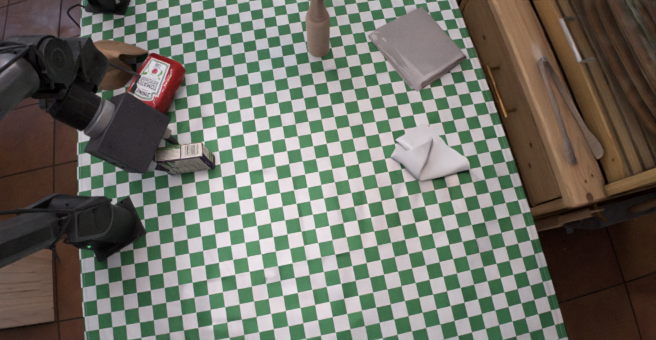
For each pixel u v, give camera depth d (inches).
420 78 27.76
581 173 27.80
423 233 25.16
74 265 55.05
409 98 27.83
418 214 25.50
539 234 57.14
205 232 25.02
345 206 25.60
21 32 66.49
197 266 24.41
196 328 23.37
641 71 25.99
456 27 29.61
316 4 23.43
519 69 30.61
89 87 19.39
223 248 24.75
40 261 52.49
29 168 59.14
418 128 27.15
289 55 28.71
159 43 28.95
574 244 56.75
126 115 20.53
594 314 53.86
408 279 24.35
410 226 25.28
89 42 19.29
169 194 25.69
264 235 25.02
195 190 25.79
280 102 27.63
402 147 26.74
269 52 28.77
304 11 29.83
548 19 30.51
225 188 25.85
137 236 24.86
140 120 21.19
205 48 28.83
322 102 27.66
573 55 28.57
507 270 24.54
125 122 20.50
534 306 23.91
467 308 23.87
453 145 26.87
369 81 28.17
